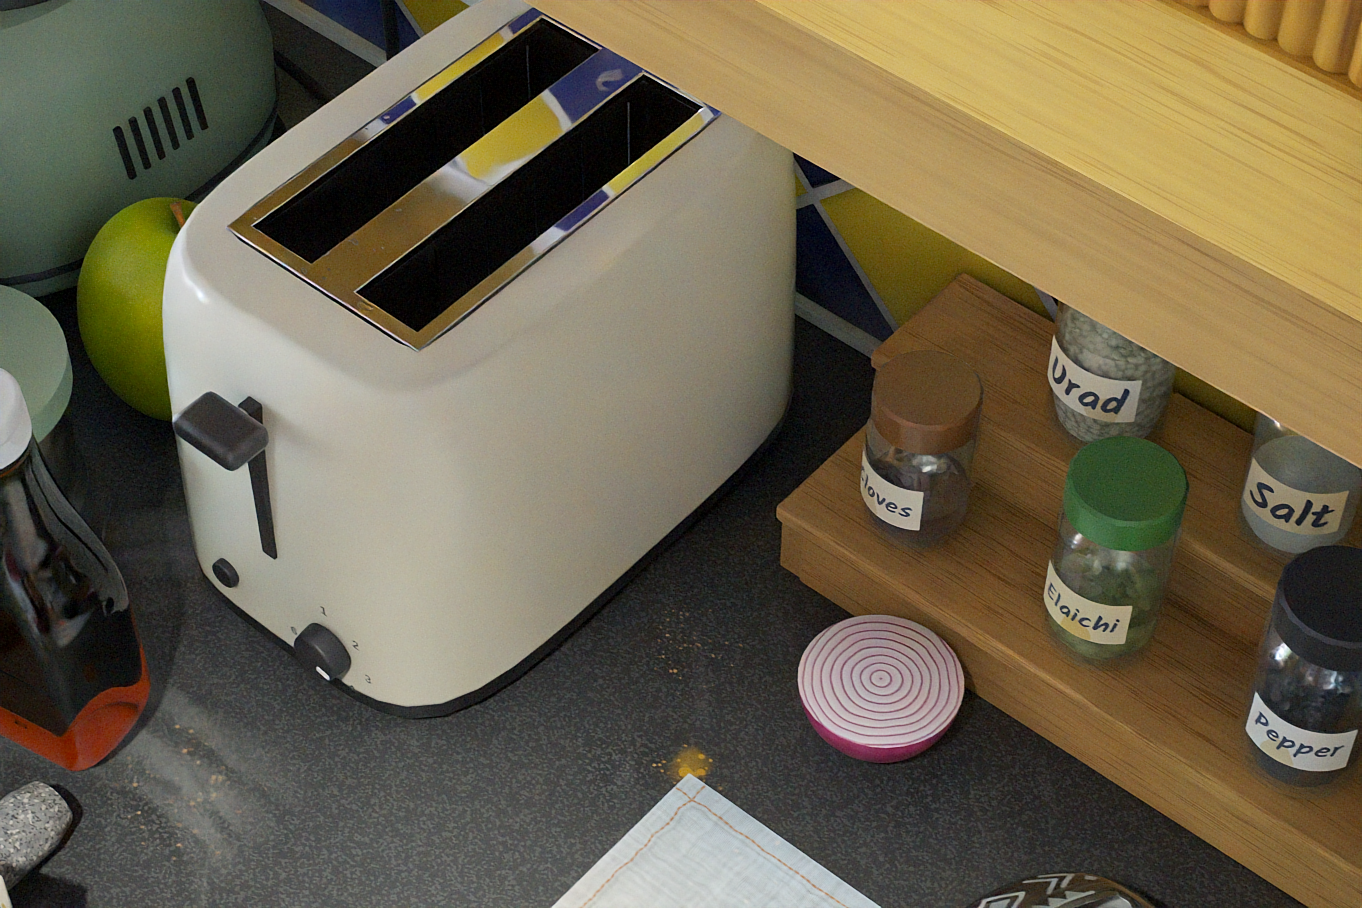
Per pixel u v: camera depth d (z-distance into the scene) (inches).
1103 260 25.50
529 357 40.15
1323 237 23.25
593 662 45.27
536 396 40.66
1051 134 24.75
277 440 40.81
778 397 47.55
